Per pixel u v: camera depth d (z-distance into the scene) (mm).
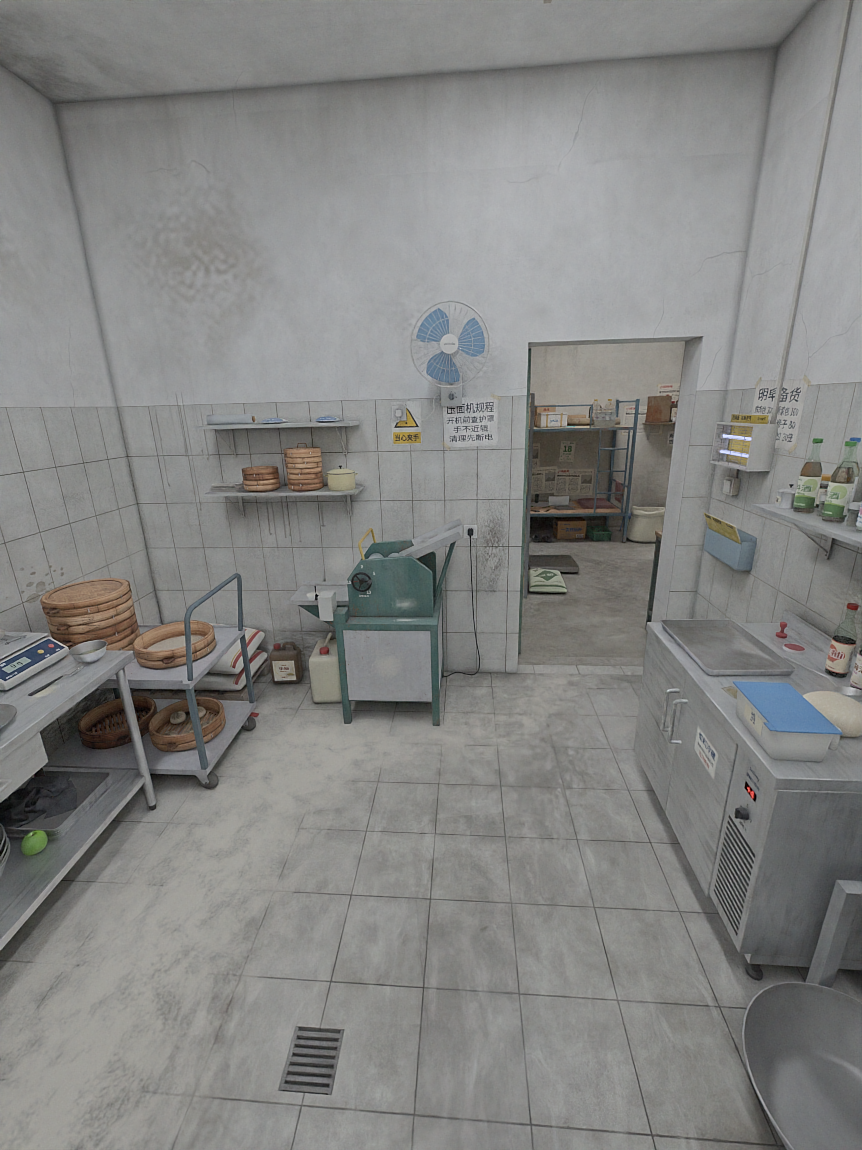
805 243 2113
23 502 2415
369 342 2844
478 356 2615
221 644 2559
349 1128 1279
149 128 2602
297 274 2763
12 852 1875
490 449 2977
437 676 2776
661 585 3302
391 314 2791
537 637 3938
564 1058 1405
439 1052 1425
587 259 2639
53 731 2589
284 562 3299
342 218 2664
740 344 2639
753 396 2520
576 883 1915
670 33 2216
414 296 2754
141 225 2745
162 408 3045
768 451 2353
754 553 2510
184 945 1727
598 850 2053
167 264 2796
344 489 2891
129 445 3132
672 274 2632
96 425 2892
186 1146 1255
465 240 2654
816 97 2064
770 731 1379
